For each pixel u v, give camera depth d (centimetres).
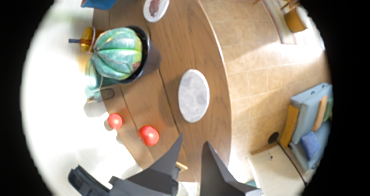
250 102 91.3
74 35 15.5
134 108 26.5
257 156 93.6
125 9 17.4
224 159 24.3
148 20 16.9
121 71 10.3
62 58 12.9
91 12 19.3
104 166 22.6
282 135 78.4
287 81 64.2
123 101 27.1
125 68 10.1
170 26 17.2
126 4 16.7
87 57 24.3
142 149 32.4
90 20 20.8
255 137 100.6
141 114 26.5
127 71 10.9
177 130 25.0
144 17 17.6
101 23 20.6
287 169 35.3
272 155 75.3
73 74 18.6
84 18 17.0
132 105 26.4
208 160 7.7
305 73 42.1
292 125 57.1
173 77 20.8
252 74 81.8
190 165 29.1
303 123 35.4
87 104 24.2
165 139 27.1
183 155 27.6
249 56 76.8
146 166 37.1
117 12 18.1
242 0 50.7
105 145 27.3
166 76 21.1
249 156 102.4
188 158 27.7
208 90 18.7
